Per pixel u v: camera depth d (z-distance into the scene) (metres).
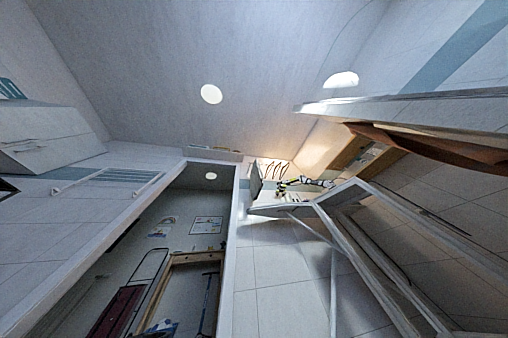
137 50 1.283
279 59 1.460
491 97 0.319
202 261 1.573
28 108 0.946
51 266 0.592
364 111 0.599
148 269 1.561
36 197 0.879
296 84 1.668
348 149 1.233
